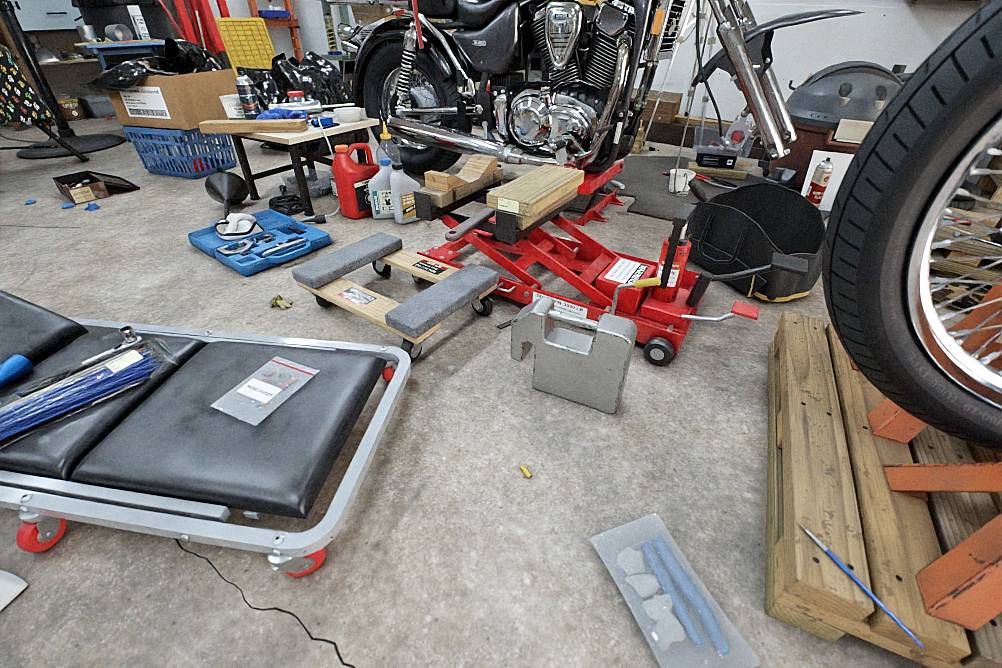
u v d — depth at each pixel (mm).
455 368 1030
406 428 876
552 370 919
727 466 808
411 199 1718
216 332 973
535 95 1665
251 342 938
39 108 2175
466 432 870
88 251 1532
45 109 2195
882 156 476
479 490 762
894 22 2287
